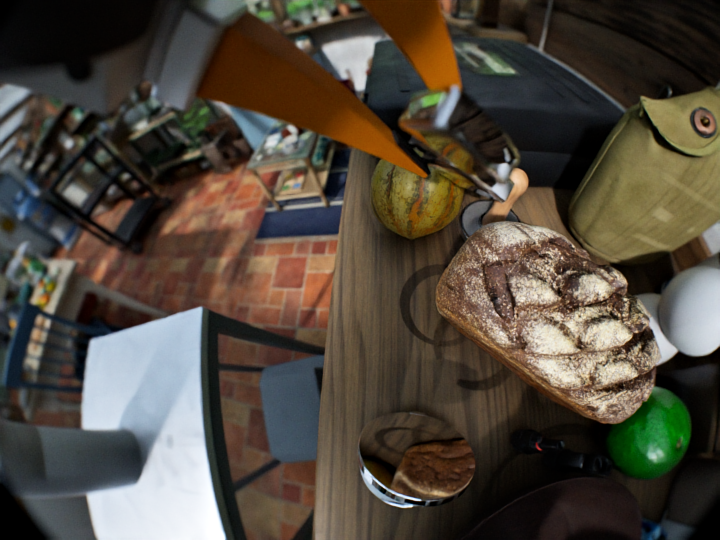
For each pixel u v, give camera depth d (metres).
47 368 0.410
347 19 1.266
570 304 0.091
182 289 1.348
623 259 0.162
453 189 0.176
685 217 0.086
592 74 0.263
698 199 0.070
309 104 0.062
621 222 0.135
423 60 0.054
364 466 0.091
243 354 1.059
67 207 0.928
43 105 1.072
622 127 0.106
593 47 0.233
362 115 0.074
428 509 0.111
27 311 0.324
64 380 1.008
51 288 0.540
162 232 1.750
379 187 0.191
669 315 0.089
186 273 1.418
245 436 0.831
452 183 0.174
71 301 0.613
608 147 0.125
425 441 0.113
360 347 0.192
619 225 0.139
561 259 0.106
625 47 0.168
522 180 0.156
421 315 0.198
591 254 0.194
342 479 0.133
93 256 1.892
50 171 2.048
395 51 0.287
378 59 0.273
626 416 0.065
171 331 0.259
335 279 0.231
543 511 0.087
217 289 1.301
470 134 0.050
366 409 0.163
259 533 0.554
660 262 0.164
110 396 0.207
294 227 1.454
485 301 0.113
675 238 0.103
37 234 2.108
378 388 0.171
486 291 0.116
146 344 0.251
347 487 0.129
